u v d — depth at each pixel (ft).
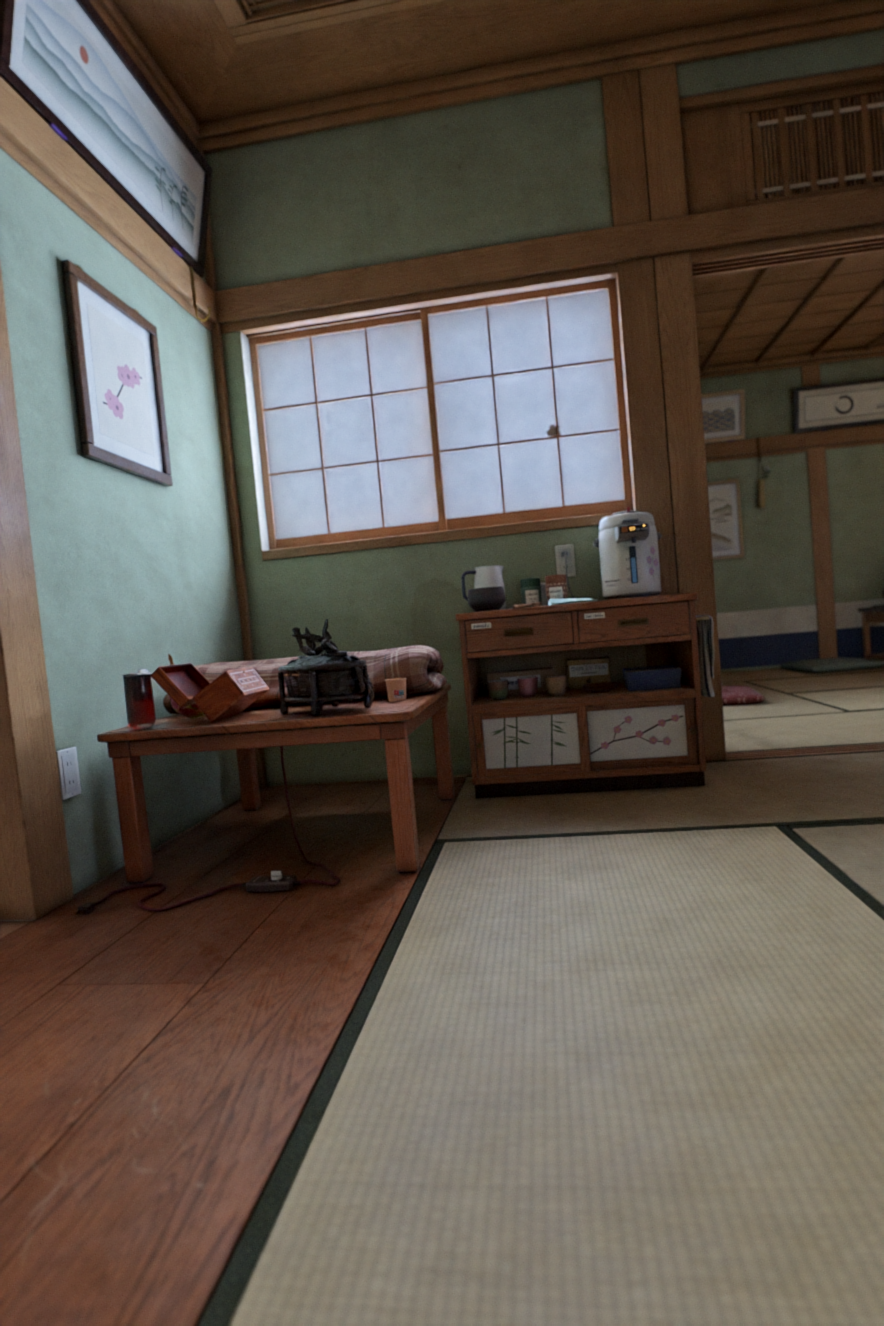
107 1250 2.274
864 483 19.945
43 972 4.427
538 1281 2.041
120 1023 3.722
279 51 8.139
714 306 16.180
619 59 8.469
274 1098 2.993
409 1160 2.569
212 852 6.798
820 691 14.695
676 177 8.499
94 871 6.131
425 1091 2.956
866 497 19.962
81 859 5.976
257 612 9.607
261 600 9.588
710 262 8.675
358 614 9.422
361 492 9.593
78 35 6.354
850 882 4.722
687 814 6.668
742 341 18.448
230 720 6.067
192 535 8.397
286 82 8.610
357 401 9.518
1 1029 3.755
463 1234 2.227
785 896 4.599
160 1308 2.052
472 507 9.296
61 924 5.231
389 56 8.357
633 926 4.364
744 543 20.485
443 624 9.279
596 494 9.075
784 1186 2.297
